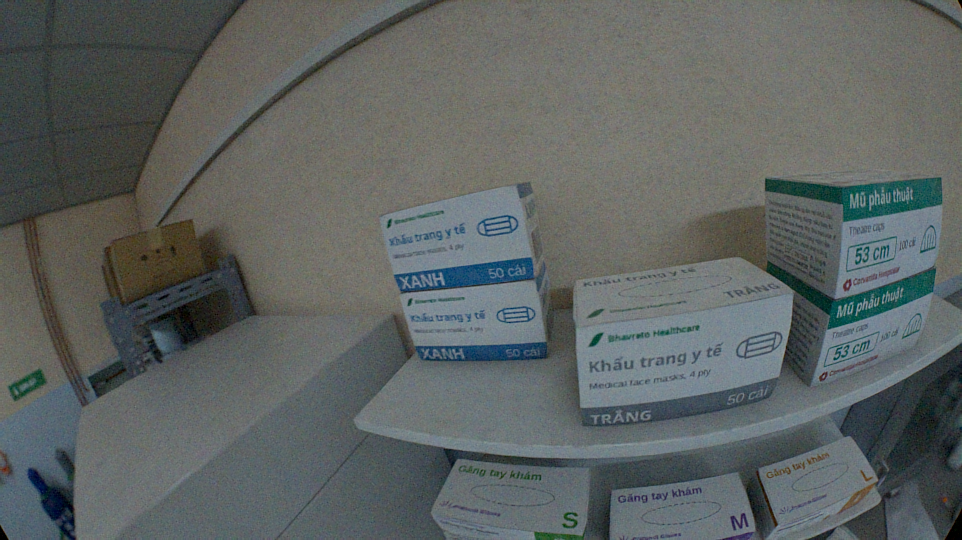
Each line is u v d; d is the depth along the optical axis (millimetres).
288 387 320
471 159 452
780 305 144
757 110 281
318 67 488
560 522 294
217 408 274
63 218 707
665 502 308
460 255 339
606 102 363
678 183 360
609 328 192
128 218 1237
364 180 526
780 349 150
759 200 317
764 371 158
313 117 528
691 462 405
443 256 347
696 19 273
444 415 280
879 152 182
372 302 602
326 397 358
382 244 552
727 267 213
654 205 381
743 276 187
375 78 462
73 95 289
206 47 603
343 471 346
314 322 571
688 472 387
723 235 353
